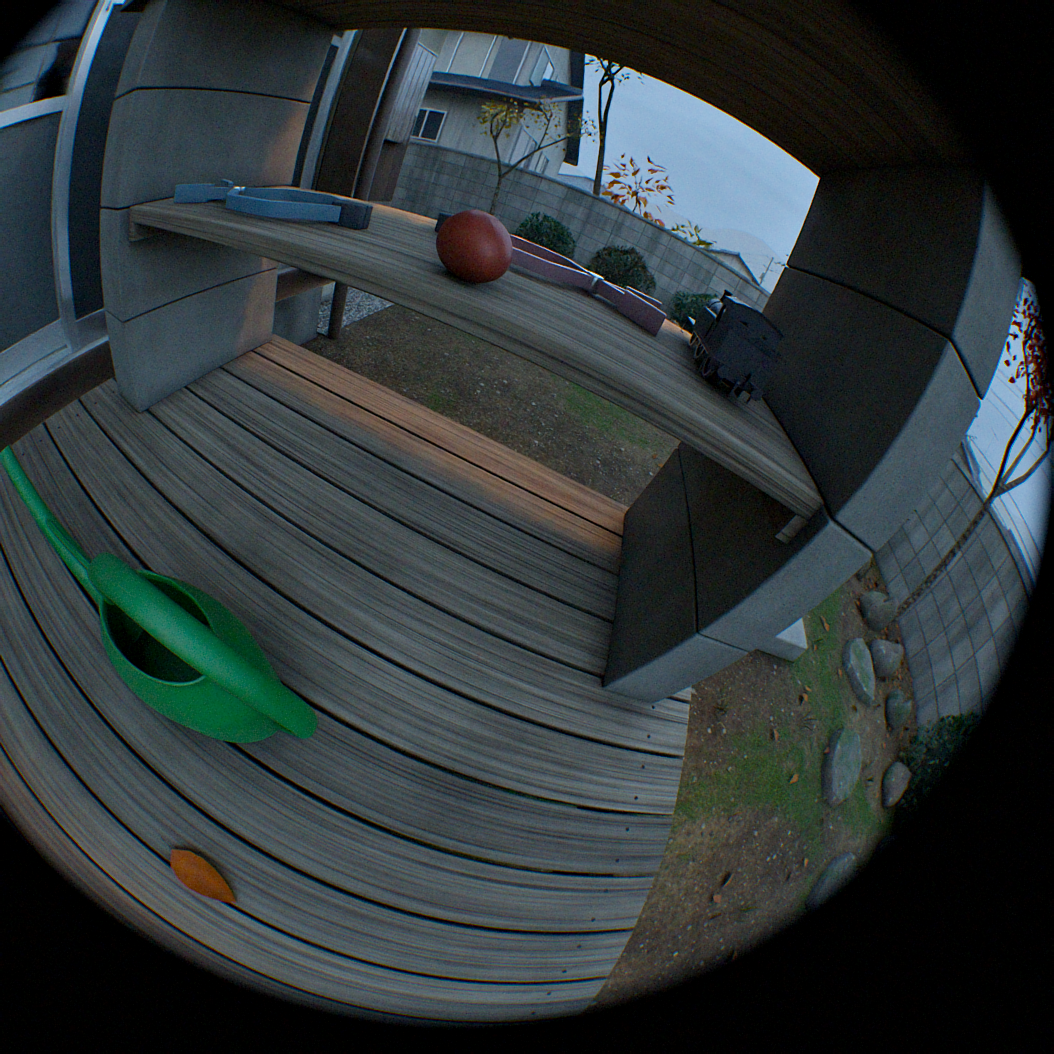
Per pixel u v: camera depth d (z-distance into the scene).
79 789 0.102
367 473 0.625
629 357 0.278
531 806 0.284
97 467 0.428
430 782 0.293
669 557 0.467
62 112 0.215
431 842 0.232
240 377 0.711
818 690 0.773
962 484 0.896
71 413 0.470
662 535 0.522
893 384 0.159
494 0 0.251
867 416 0.189
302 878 0.156
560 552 0.612
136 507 0.418
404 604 0.468
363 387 0.806
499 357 1.963
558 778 0.318
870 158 0.145
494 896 0.178
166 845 0.117
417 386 1.527
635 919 0.124
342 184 1.053
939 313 0.098
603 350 0.268
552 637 0.483
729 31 0.131
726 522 0.370
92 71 0.189
